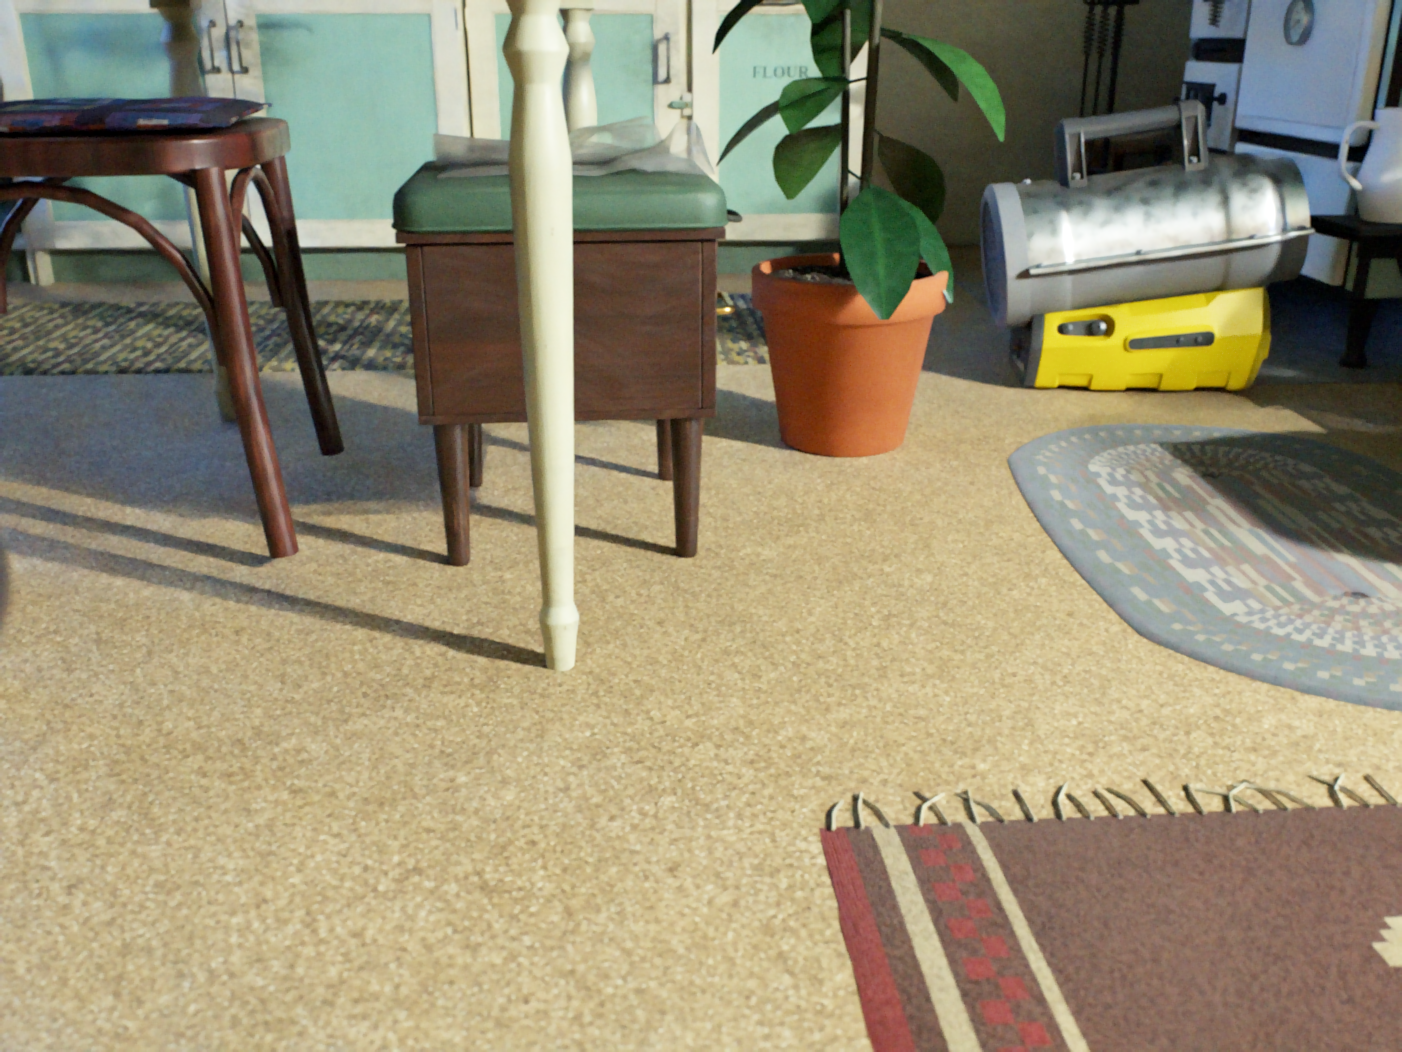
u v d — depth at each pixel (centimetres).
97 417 204.0
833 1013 80.3
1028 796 103.1
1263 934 86.7
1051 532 156.4
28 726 113.4
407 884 92.4
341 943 86.5
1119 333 211.8
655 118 306.5
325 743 110.7
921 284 174.1
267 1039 78.2
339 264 314.8
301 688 120.0
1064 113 358.8
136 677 122.0
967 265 336.5
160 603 137.8
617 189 132.1
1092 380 216.2
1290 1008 80.1
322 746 110.2
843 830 98.5
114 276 313.3
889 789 104.0
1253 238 203.3
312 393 176.7
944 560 149.0
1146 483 172.9
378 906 90.1
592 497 169.1
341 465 181.5
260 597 139.2
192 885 92.3
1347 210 223.8
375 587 141.7
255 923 88.4
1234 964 83.8
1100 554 149.5
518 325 136.4
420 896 91.1
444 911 89.6
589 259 134.7
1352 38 218.2
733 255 323.5
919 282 174.1
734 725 113.6
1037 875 92.7
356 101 297.4
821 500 168.0
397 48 293.8
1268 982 82.2
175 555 150.4
